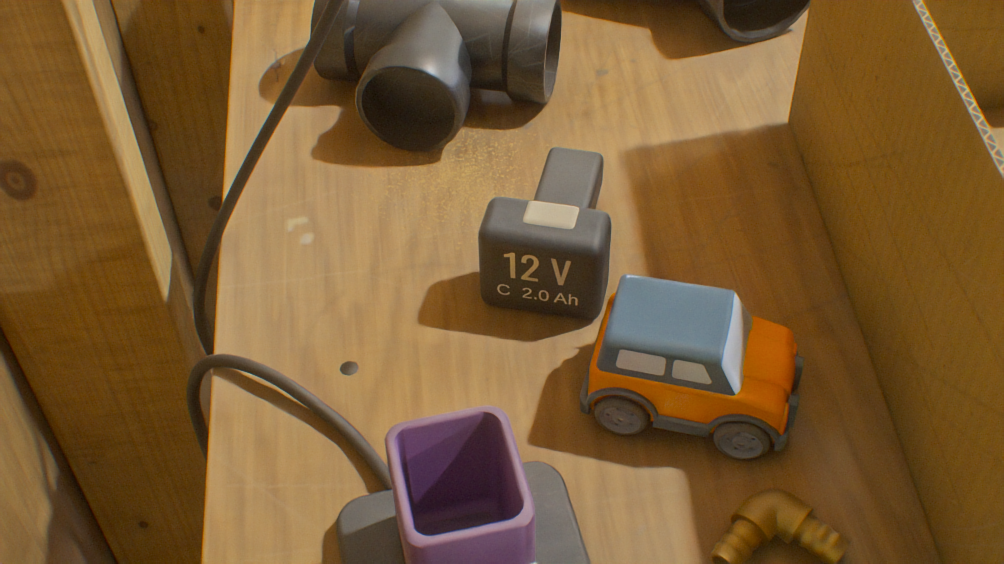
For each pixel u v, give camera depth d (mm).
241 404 510
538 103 650
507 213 519
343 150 626
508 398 510
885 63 477
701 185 601
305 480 483
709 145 622
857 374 515
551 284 523
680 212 587
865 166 509
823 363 519
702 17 703
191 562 806
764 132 629
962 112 405
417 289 555
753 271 559
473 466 441
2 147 541
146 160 1020
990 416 396
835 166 551
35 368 649
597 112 643
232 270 566
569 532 450
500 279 528
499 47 615
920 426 462
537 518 454
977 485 410
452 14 621
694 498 473
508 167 613
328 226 586
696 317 469
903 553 454
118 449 708
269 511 473
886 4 472
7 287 603
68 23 500
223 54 996
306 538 464
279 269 566
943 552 445
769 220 582
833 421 498
